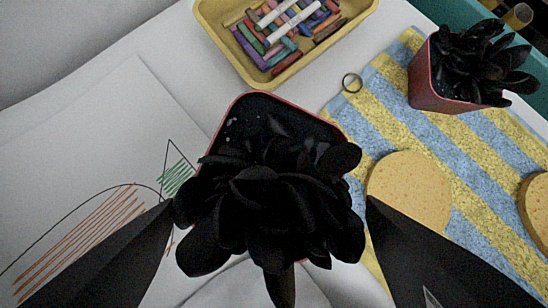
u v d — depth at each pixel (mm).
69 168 243
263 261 84
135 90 276
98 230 227
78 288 66
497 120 290
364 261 229
